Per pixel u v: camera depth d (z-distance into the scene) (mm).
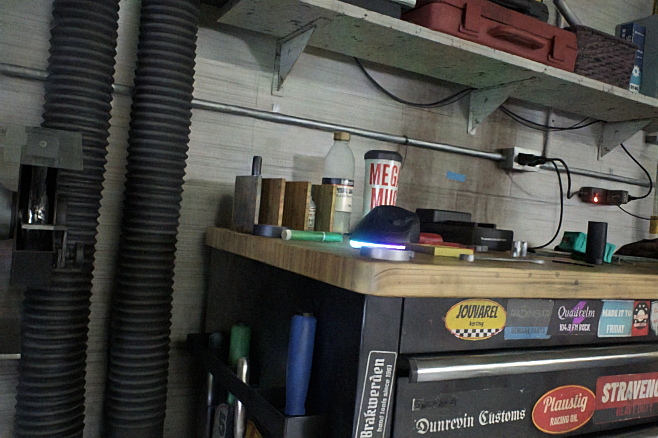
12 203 682
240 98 1207
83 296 925
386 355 653
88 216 920
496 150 1583
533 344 776
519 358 737
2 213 670
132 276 959
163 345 990
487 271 685
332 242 946
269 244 846
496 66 1280
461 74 1374
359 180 1365
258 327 897
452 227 1204
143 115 956
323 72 1301
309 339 715
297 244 799
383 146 1394
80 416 949
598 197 1757
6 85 994
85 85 900
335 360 683
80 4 893
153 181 961
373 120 1376
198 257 1180
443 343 696
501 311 742
